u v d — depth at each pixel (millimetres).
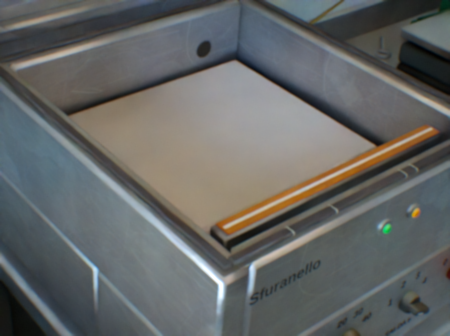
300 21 979
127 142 884
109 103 949
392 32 1569
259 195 820
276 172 855
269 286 649
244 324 659
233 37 1048
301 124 937
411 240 780
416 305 824
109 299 778
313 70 968
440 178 755
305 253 661
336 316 755
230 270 615
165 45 978
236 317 639
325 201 697
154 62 980
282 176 850
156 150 875
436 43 1315
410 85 873
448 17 1402
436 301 899
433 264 843
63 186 775
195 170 849
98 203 727
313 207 689
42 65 876
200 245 630
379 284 781
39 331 1157
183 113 941
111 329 798
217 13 1009
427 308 829
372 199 700
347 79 928
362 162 767
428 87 862
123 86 966
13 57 863
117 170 704
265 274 636
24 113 792
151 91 978
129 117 927
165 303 688
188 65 1020
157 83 1000
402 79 883
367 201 697
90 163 720
